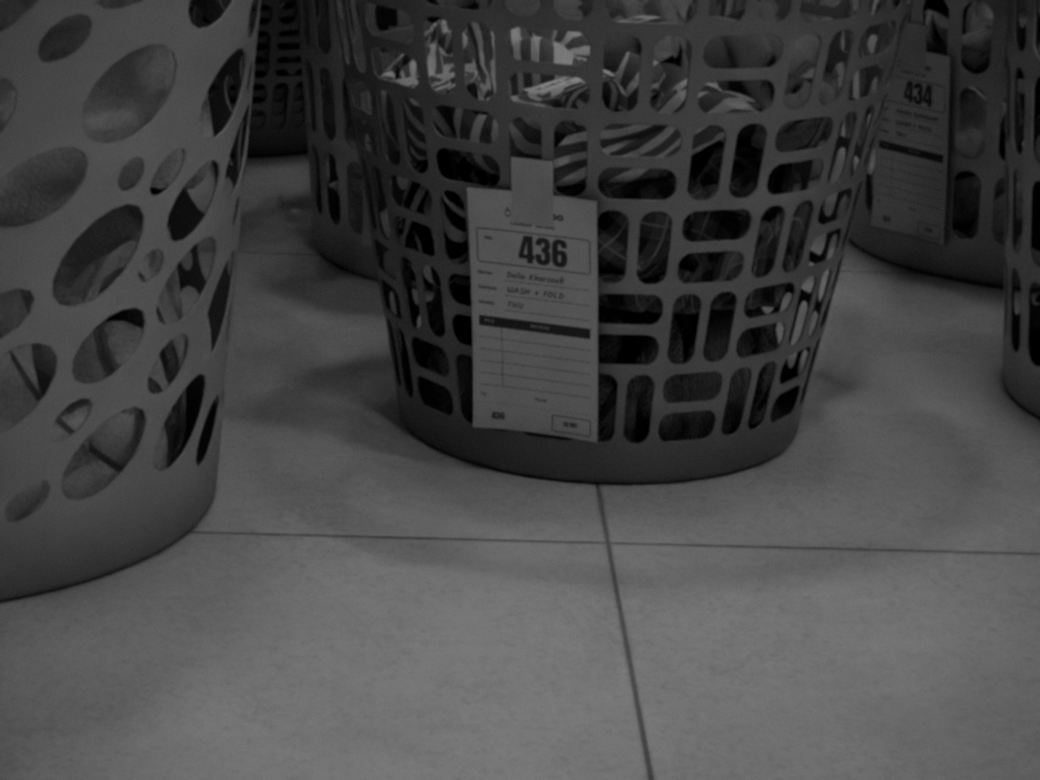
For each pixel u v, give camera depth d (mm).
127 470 1215
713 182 1432
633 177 1325
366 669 1131
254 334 1662
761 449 1427
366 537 1297
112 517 1217
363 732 1066
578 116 1287
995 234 1874
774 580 1260
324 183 1833
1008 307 1576
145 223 1172
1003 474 1438
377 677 1123
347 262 1828
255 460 1410
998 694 1132
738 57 1387
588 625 1193
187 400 1419
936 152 1851
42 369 1228
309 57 1814
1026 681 1147
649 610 1214
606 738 1070
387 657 1146
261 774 1023
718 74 1280
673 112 1319
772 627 1199
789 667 1153
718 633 1189
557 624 1192
